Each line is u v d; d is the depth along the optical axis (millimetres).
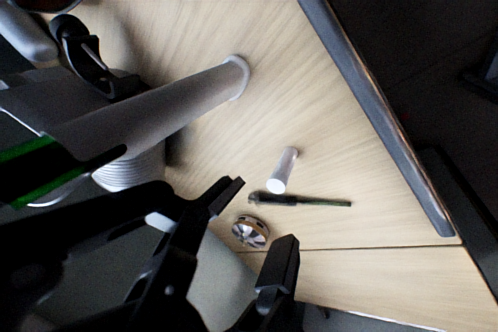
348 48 117
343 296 342
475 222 415
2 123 318
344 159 175
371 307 322
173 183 363
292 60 144
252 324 86
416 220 181
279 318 76
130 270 361
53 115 157
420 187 149
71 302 297
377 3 558
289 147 191
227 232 393
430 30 545
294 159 180
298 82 151
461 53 546
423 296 245
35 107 155
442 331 299
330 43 118
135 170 221
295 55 141
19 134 327
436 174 566
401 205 178
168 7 160
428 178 156
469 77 525
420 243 196
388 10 557
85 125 69
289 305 81
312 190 216
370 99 127
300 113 166
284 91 161
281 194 244
